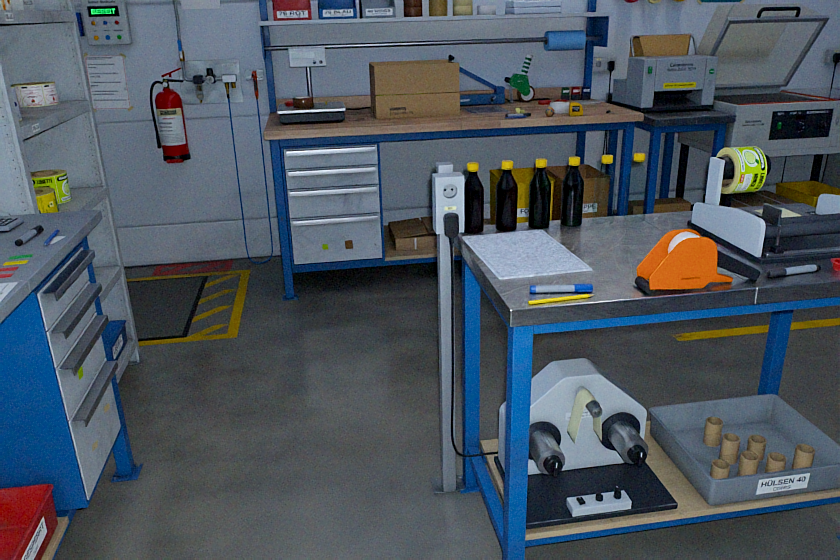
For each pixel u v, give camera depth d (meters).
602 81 4.352
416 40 4.087
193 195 4.197
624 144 3.748
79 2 3.737
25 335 1.684
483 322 3.398
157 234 4.246
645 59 3.877
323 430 2.548
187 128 4.055
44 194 2.359
